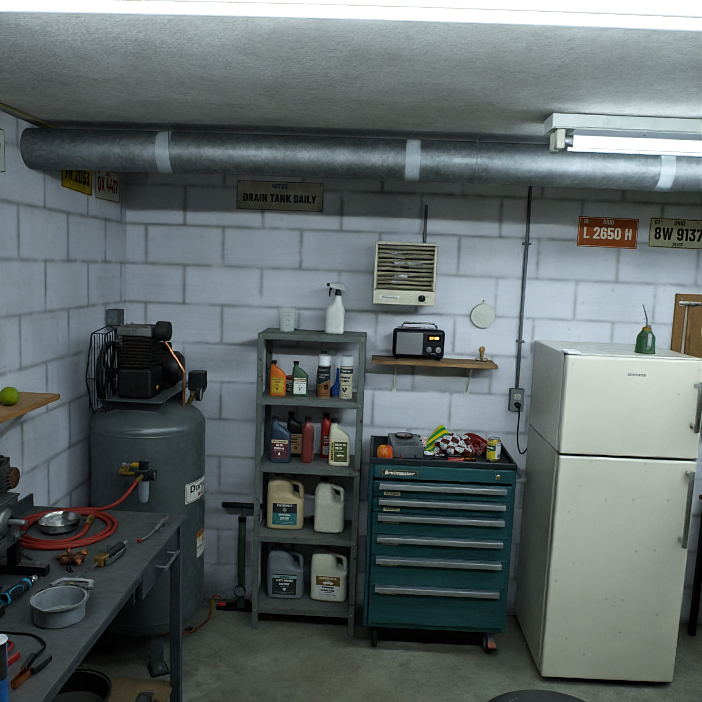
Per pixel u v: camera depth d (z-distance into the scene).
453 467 3.164
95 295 3.204
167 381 3.185
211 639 3.367
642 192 3.444
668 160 2.392
